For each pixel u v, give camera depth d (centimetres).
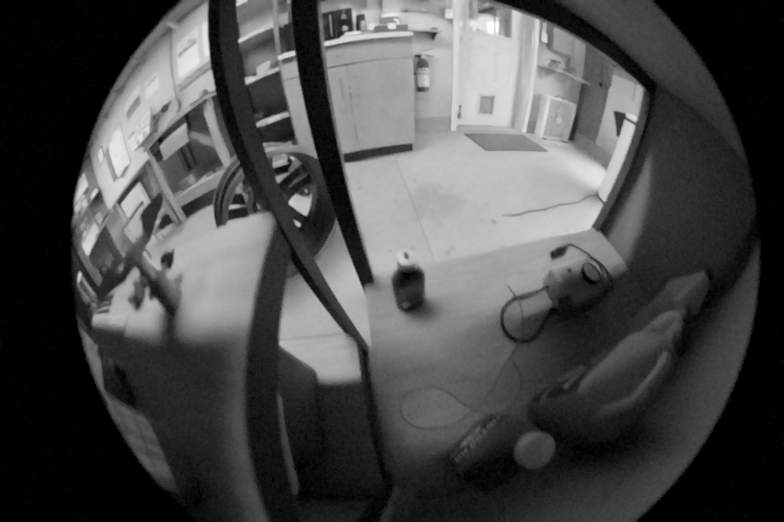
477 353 39.8
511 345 40.2
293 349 49.4
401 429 30.4
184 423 5.9
